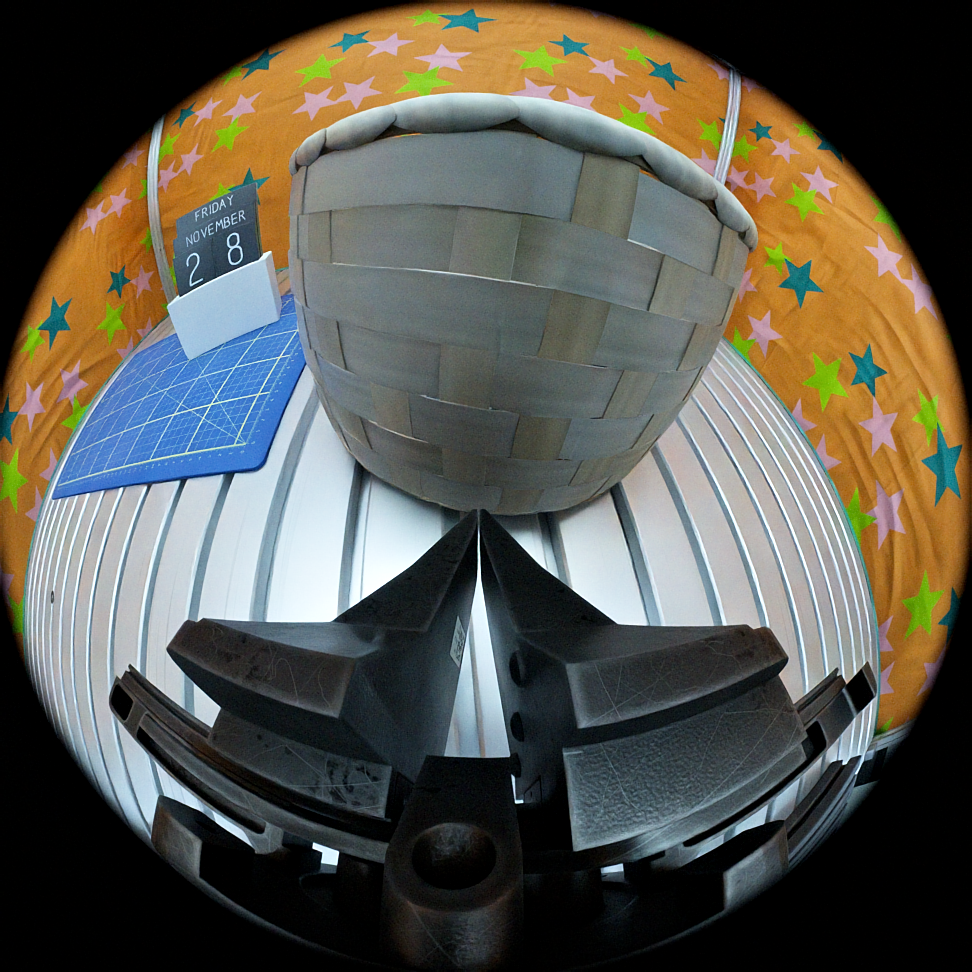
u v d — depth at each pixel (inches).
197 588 4.12
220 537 4.64
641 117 6.18
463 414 3.27
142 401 6.52
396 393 3.29
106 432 5.43
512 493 4.62
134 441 5.43
